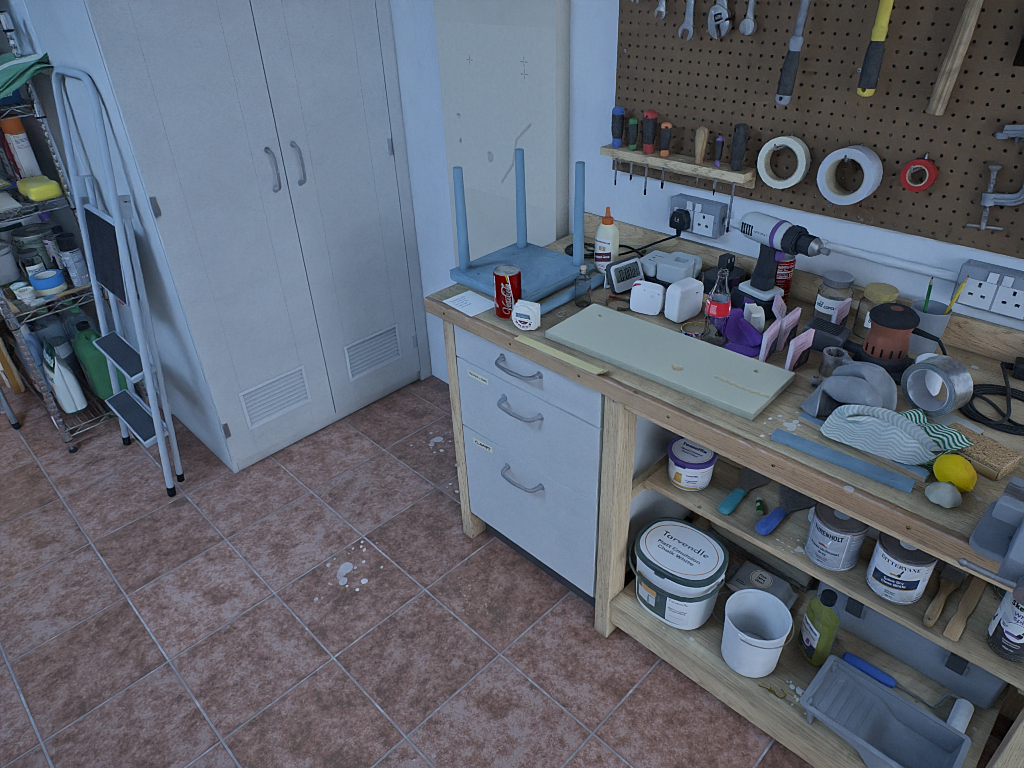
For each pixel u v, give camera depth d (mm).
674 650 1718
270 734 1713
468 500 2162
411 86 2420
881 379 1223
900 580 1342
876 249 1524
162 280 2236
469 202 2358
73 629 2003
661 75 1696
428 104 2395
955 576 1406
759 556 1893
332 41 2227
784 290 1637
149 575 2170
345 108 2344
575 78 1913
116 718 1762
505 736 1687
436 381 3075
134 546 2280
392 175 2579
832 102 1442
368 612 2019
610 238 1791
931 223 1401
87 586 2140
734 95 1586
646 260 1788
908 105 1345
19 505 2472
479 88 2107
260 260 2324
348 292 2628
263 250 2318
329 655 1901
